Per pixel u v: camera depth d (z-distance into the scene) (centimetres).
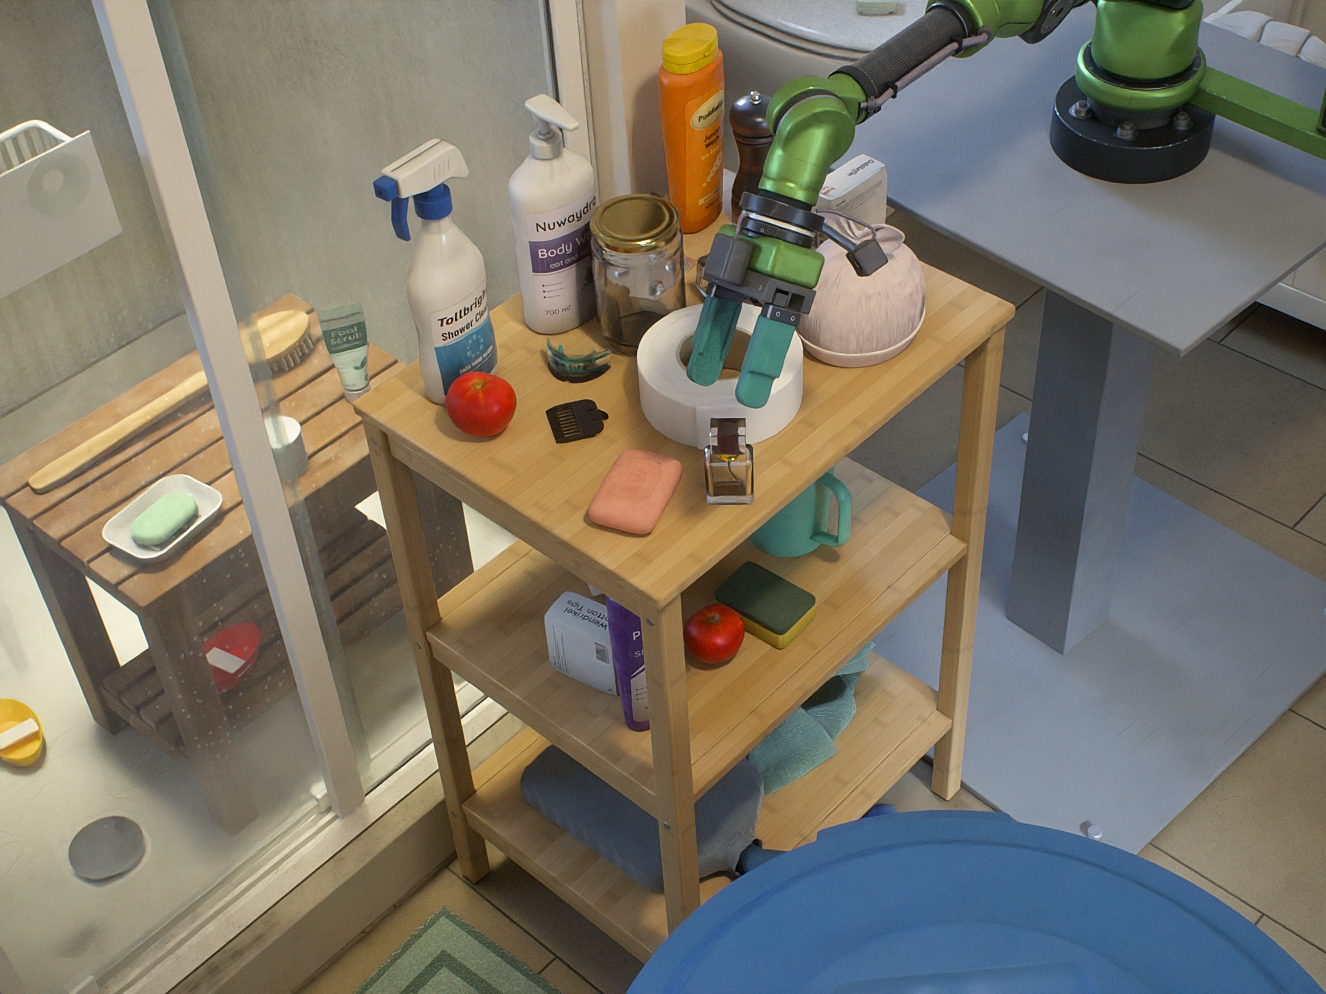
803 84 149.1
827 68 300.5
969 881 146.5
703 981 141.1
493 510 175.9
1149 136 199.8
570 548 166.9
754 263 149.4
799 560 207.9
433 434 177.4
